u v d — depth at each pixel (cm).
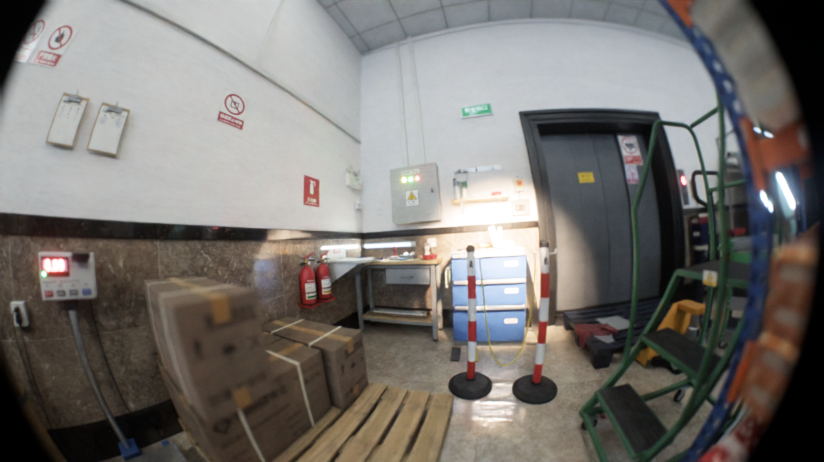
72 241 23.8
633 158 162.0
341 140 220.8
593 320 130.9
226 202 103.3
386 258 232.1
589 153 188.2
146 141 56.6
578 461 37.2
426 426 70.8
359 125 259.8
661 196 140.4
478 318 161.8
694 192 46.5
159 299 37.7
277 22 121.7
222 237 97.7
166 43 50.0
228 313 45.6
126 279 47.3
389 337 196.7
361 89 265.7
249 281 112.3
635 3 79.6
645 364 66.9
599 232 183.5
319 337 98.4
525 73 189.3
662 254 142.3
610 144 176.9
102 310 33.4
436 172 210.7
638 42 120.1
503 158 199.8
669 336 37.3
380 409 83.8
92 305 29.2
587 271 187.0
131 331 44.2
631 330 50.9
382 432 68.3
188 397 34.3
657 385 49.3
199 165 86.4
